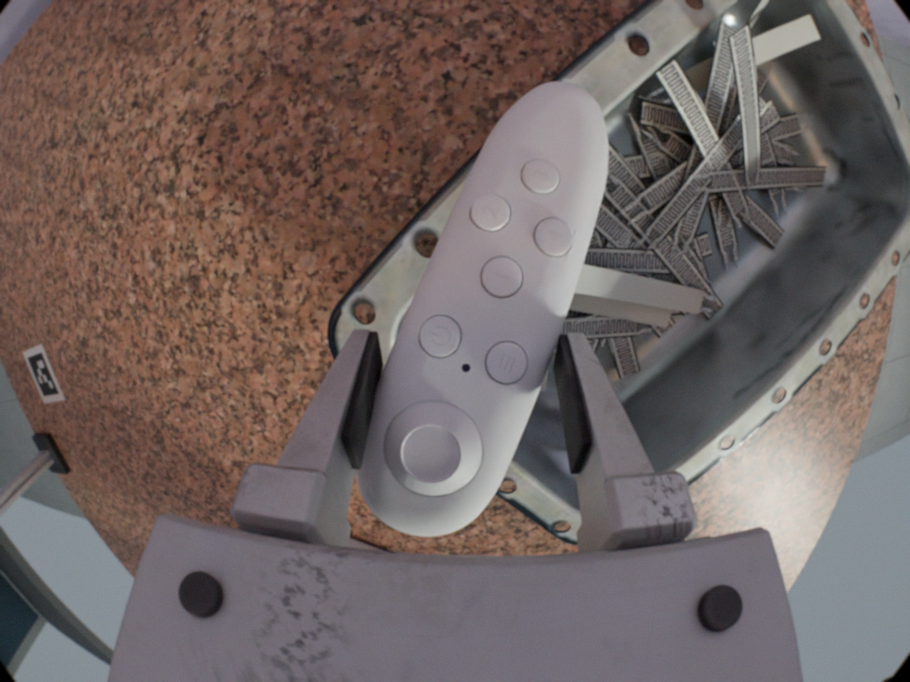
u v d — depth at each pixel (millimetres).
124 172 223
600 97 126
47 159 217
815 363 157
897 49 536
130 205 233
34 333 289
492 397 91
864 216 150
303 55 193
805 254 184
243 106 206
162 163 220
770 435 267
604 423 75
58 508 1856
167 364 281
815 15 101
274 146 215
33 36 163
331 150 215
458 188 144
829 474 282
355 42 190
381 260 158
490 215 93
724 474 284
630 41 177
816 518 306
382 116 207
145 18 175
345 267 242
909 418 1092
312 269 244
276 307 255
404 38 188
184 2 173
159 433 312
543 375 97
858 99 117
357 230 233
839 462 276
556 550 324
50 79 186
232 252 243
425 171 218
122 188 228
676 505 57
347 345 95
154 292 258
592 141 95
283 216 232
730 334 207
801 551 329
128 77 194
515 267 92
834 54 110
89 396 309
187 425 304
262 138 214
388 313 164
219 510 343
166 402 297
